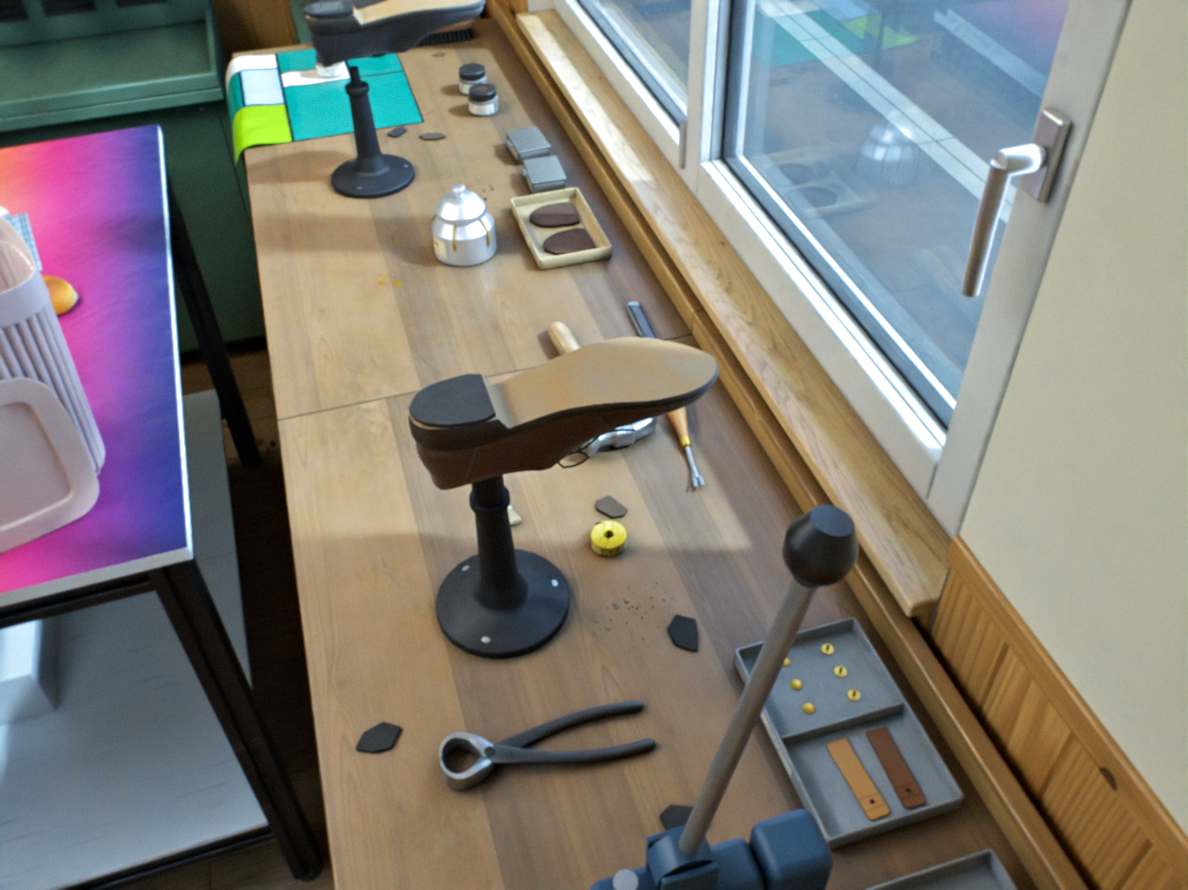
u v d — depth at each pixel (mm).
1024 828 925
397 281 1645
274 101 2129
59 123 2405
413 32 1703
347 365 1493
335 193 1853
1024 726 965
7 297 1119
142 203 1850
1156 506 737
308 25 1676
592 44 2046
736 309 1449
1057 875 893
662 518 1261
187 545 1252
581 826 977
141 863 1658
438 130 2022
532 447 985
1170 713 769
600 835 970
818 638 1122
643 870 738
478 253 1662
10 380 1164
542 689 1088
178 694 1876
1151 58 655
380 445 1368
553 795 1001
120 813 1711
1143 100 669
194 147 2531
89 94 2326
